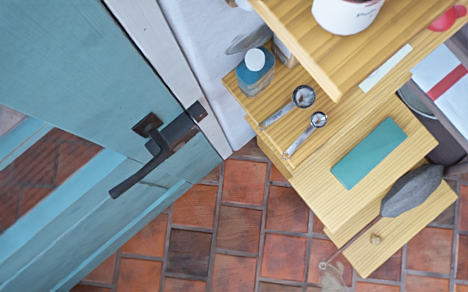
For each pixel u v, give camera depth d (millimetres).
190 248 1906
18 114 1995
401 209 1617
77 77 574
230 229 1907
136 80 701
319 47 370
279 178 1919
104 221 1357
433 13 369
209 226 1912
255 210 1910
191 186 1903
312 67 377
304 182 1514
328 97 952
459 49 1120
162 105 870
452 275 1855
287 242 1890
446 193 1686
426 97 1444
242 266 1890
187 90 899
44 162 1961
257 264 1893
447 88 1432
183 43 718
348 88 367
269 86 960
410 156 1507
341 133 1324
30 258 1102
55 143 1967
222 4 680
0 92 491
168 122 981
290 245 1889
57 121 632
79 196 985
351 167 1478
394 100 1527
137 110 803
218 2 665
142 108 812
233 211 1914
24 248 1004
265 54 846
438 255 1859
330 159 1517
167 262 1905
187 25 659
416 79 1439
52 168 1956
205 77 903
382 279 1861
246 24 814
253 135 1902
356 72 367
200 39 729
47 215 984
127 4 521
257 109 956
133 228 1759
